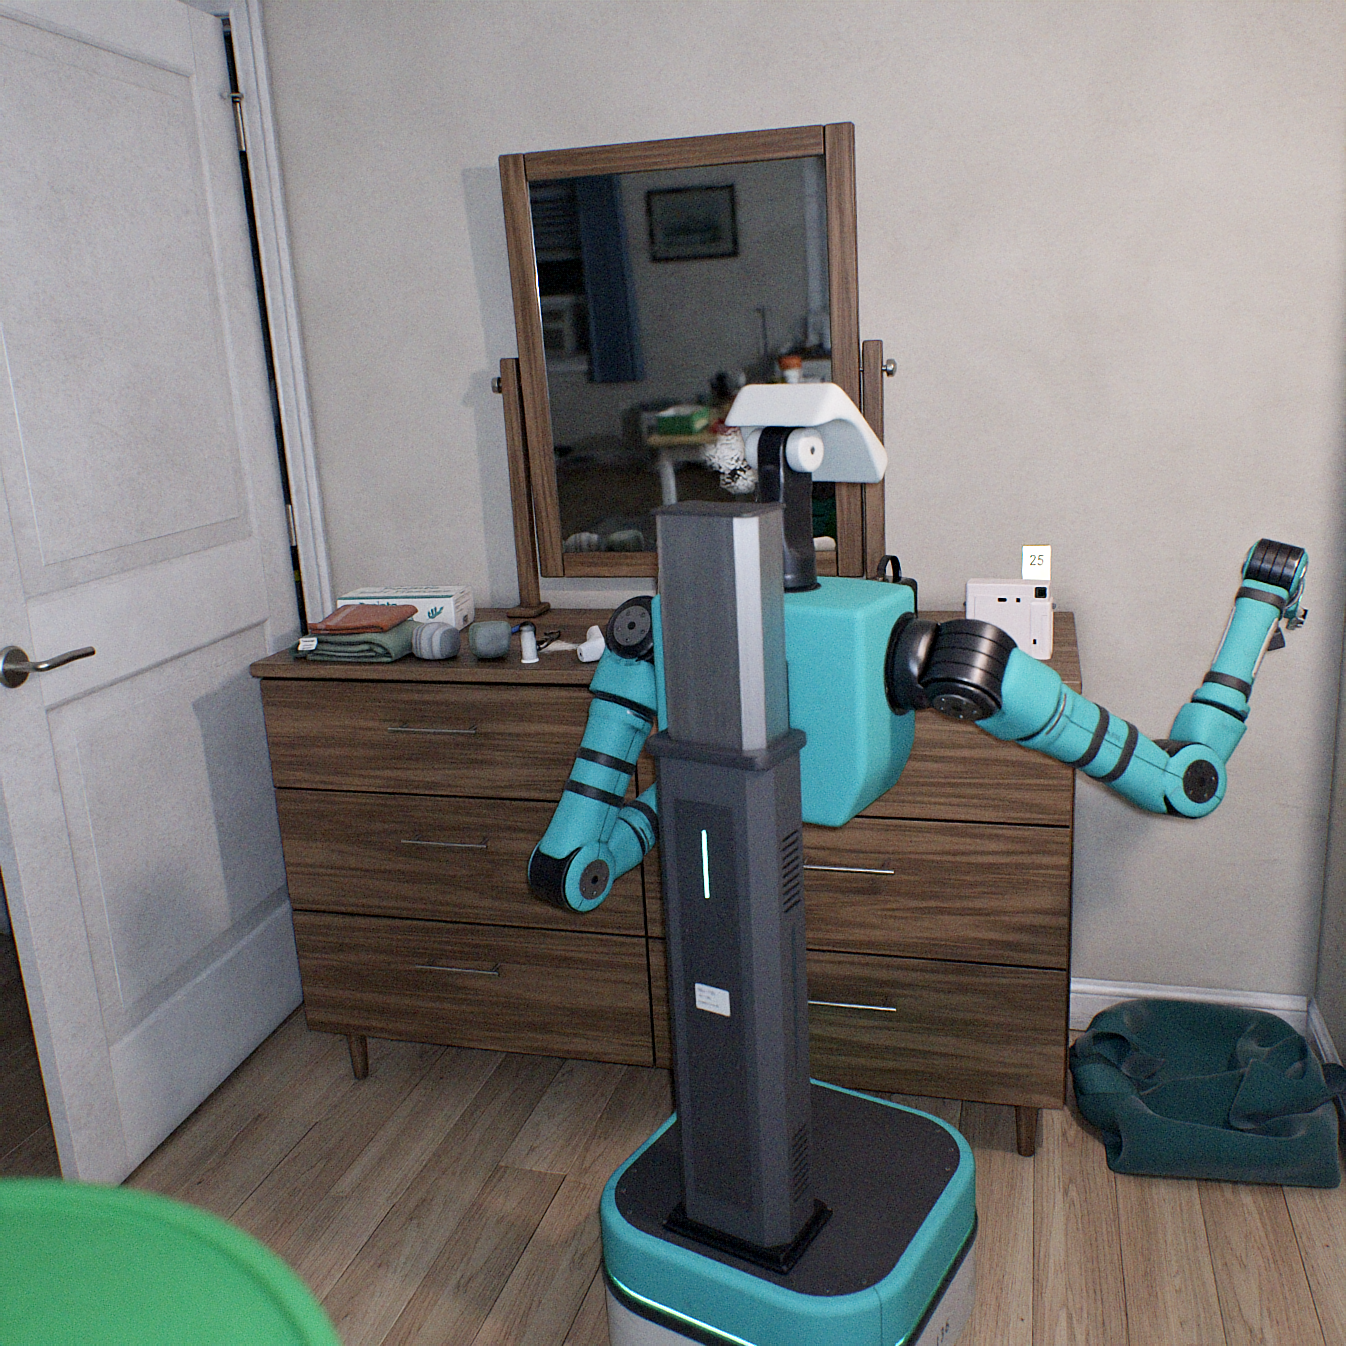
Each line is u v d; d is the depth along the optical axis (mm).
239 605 2489
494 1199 2075
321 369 2565
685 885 1462
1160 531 2225
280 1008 2643
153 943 2234
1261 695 2251
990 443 2262
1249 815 2309
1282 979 2369
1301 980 2360
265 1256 682
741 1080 1487
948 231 2191
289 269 2511
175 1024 2293
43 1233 723
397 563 2631
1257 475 2161
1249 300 2097
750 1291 1499
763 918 1429
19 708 1912
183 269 2311
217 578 2416
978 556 2318
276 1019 2628
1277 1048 2166
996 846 1932
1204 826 2335
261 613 2566
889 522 2345
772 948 1440
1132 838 2376
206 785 2387
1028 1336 1738
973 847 1942
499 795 2137
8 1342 643
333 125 2429
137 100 2182
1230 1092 2182
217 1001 2421
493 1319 1816
